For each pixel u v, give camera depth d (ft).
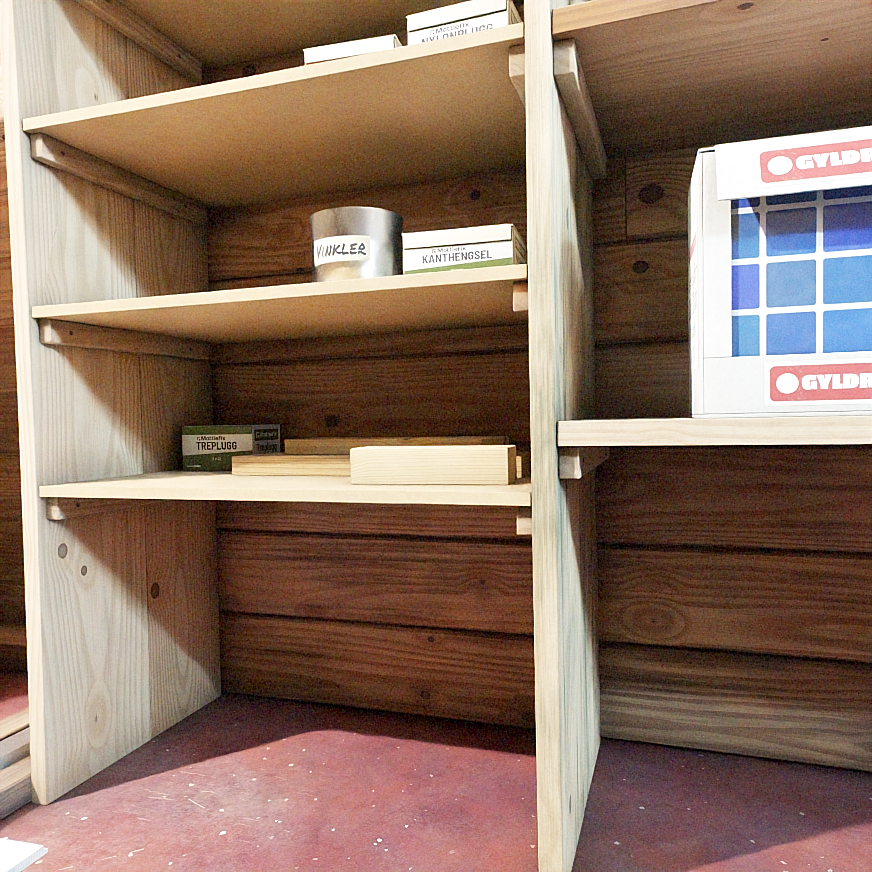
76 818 2.526
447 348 3.167
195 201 3.358
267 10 3.000
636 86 2.266
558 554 2.011
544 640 2.009
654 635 2.931
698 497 2.859
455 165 2.961
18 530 4.452
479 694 3.179
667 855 2.240
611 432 1.938
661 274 2.870
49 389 2.635
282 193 3.281
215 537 3.563
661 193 2.859
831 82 2.281
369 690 3.350
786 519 2.761
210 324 2.821
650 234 2.881
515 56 2.012
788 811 2.475
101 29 2.900
